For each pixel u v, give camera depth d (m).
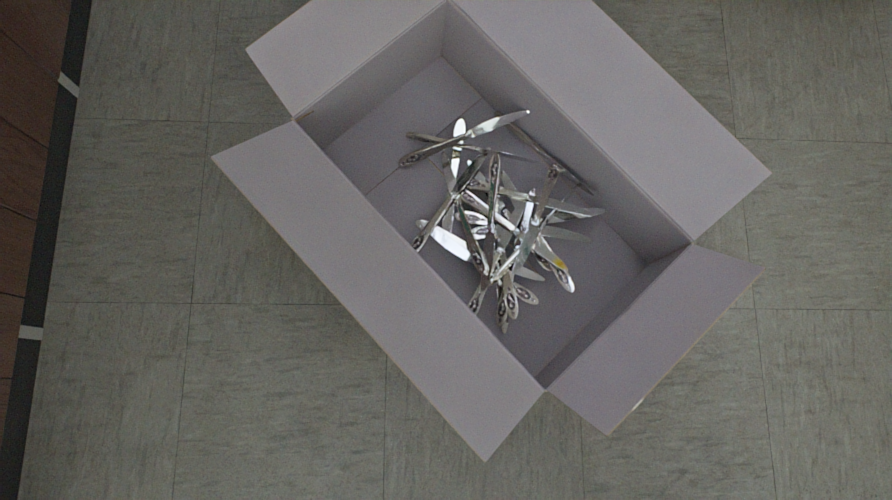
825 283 0.964
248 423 0.853
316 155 0.775
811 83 1.044
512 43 0.829
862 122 1.034
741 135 1.012
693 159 0.783
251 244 0.910
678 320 0.715
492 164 0.923
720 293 0.712
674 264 0.785
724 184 0.776
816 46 1.062
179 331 0.874
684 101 0.778
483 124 0.905
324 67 0.789
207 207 0.918
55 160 0.884
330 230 0.726
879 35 1.076
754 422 0.906
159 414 0.847
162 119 0.943
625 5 1.051
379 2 0.794
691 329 0.695
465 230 0.906
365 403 0.871
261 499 0.833
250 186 0.712
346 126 0.940
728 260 0.743
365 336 0.892
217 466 0.838
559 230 0.925
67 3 0.877
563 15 0.807
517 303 0.881
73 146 0.923
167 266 0.894
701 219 0.787
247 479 0.837
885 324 0.956
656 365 0.684
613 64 0.797
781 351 0.934
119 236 0.898
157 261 0.894
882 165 1.019
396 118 0.966
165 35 0.975
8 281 0.758
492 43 0.840
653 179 0.798
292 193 0.731
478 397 0.693
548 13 0.812
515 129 0.950
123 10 0.979
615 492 0.869
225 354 0.872
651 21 1.048
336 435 0.858
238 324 0.883
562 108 0.820
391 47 0.842
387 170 0.945
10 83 0.756
